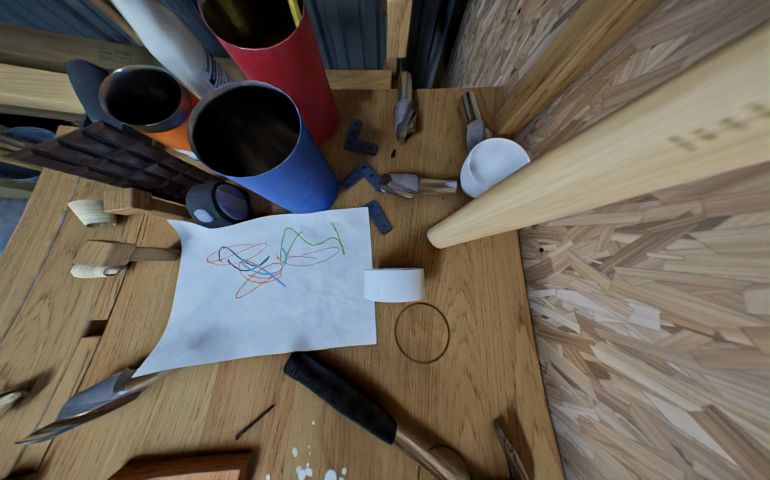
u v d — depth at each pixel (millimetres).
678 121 53
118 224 303
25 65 635
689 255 158
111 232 301
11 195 1210
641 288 180
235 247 292
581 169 72
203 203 237
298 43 201
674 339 166
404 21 296
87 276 268
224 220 250
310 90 242
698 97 50
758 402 142
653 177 62
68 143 197
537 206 95
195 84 264
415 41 774
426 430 246
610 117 65
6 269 294
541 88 246
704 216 153
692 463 168
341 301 274
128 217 305
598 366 214
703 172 57
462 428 246
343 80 641
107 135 202
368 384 256
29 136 1085
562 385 252
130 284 286
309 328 267
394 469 240
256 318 272
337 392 233
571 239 235
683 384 165
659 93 55
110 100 220
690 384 162
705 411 159
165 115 260
